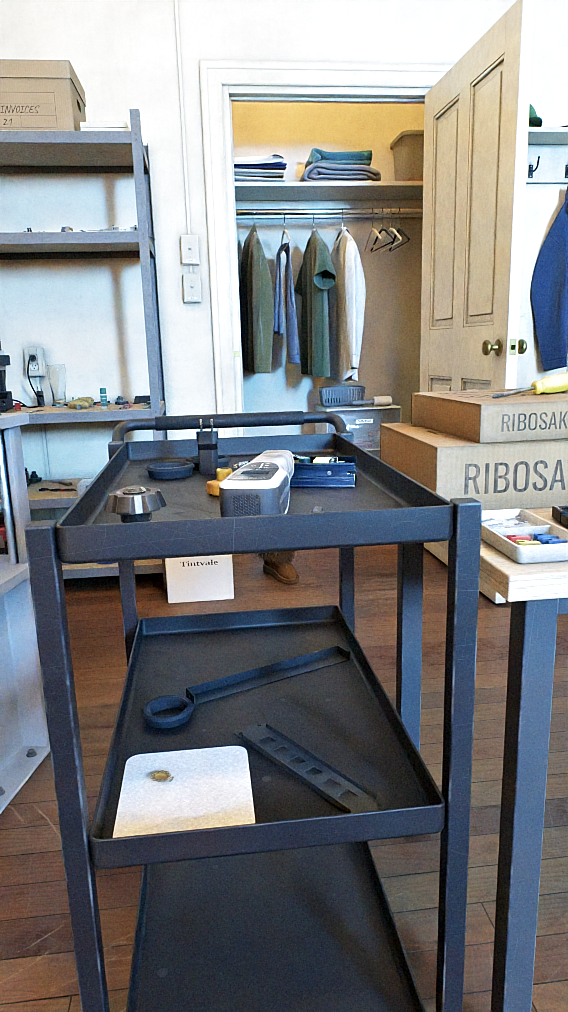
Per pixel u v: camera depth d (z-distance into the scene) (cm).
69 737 69.2
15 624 170.6
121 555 65.6
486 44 244.2
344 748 93.7
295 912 110.4
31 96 254.5
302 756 91.8
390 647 231.7
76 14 282.5
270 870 119.5
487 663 218.2
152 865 121.4
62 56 285.3
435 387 314.5
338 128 374.9
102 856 72.7
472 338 270.9
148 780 87.4
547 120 313.4
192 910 111.4
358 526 67.8
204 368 320.4
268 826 74.3
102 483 93.5
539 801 84.9
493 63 240.8
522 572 74.0
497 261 246.2
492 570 77.4
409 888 128.8
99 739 181.6
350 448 115.6
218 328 315.3
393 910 123.9
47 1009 107.1
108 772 85.5
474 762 166.9
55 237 257.0
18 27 281.2
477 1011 104.8
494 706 192.3
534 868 87.1
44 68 252.5
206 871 119.7
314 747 94.1
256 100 302.2
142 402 305.9
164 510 85.2
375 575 304.7
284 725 99.8
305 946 104.1
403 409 414.3
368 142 378.3
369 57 298.9
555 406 100.5
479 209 259.1
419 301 401.0
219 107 295.2
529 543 80.0
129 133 252.1
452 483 99.5
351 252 336.1
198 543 66.3
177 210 303.7
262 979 98.9
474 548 69.7
